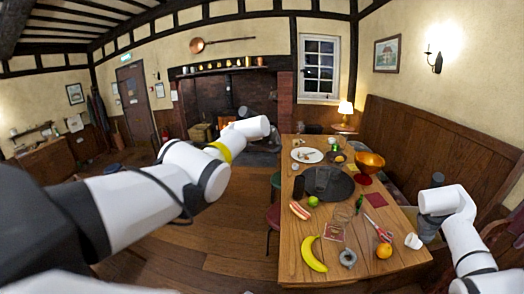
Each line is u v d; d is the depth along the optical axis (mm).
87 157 2624
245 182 2120
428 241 283
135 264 918
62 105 1893
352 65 2075
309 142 1486
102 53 2317
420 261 351
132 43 2216
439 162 698
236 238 1313
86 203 83
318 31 1941
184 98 2905
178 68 2387
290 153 1294
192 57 2323
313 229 618
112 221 98
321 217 676
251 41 2139
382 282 616
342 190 829
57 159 1668
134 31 2116
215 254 1145
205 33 2126
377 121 1564
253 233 1368
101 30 1867
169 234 1288
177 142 272
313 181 931
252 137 478
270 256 1135
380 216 614
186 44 2225
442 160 672
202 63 2324
